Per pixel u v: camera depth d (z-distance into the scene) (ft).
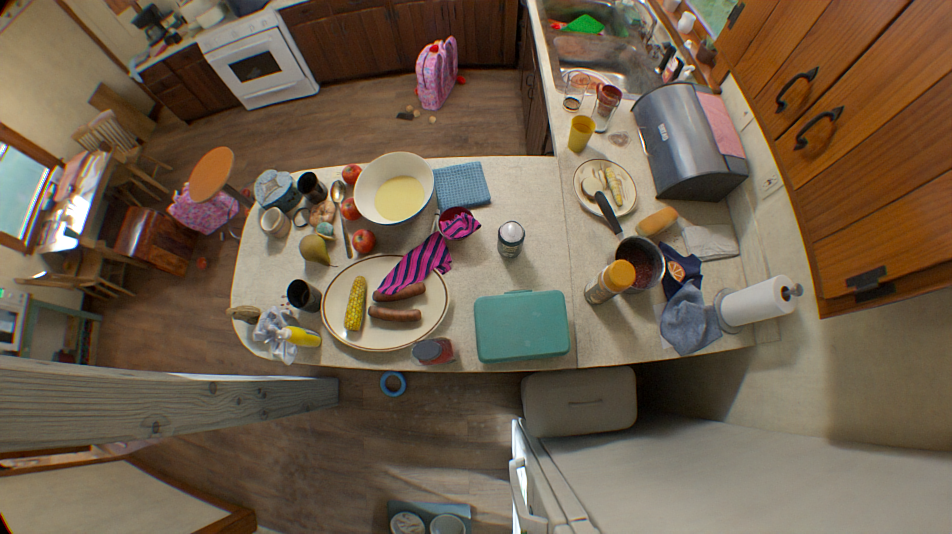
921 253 0.545
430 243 2.820
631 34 3.916
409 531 4.458
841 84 0.812
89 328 5.202
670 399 4.274
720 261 2.818
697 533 1.002
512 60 7.102
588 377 3.458
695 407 3.589
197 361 5.315
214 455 4.695
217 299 5.758
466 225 2.839
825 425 1.548
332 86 7.557
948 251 0.425
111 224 6.512
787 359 2.133
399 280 2.755
